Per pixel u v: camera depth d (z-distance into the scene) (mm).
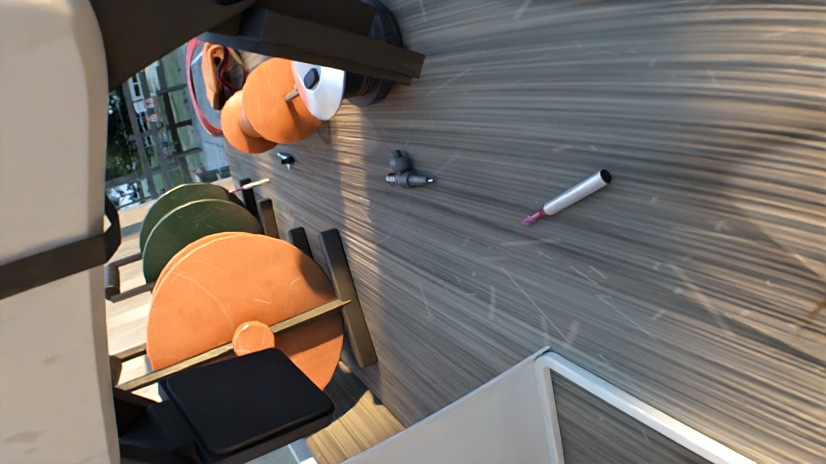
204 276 402
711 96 124
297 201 545
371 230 382
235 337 392
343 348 581
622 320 185
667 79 135
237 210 653
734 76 115
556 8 163
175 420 100
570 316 213
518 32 184
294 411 113
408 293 360
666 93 137
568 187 190
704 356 152
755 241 125
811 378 114
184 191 685
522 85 193
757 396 134
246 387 116
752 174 120
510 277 244
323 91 253
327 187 440
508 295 250
